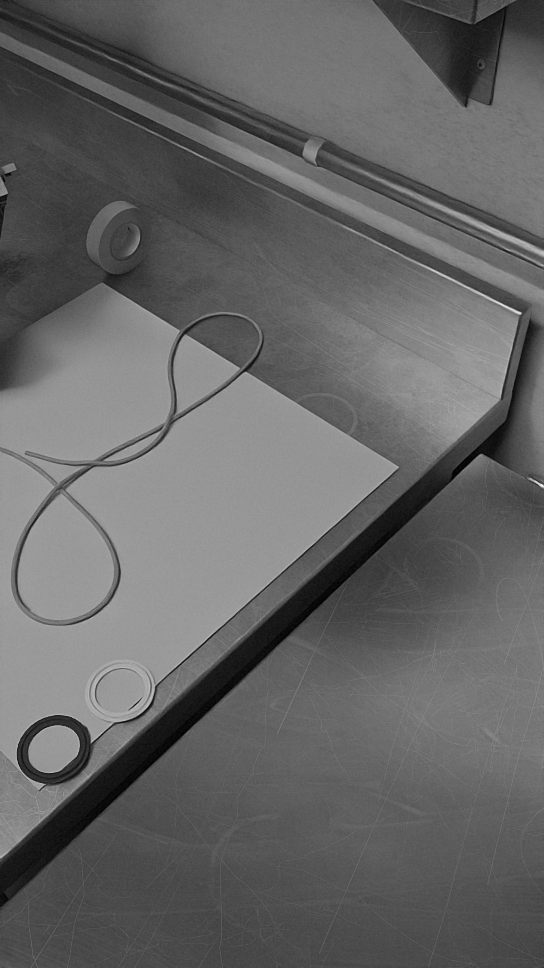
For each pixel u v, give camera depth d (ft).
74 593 2.404
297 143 2.912
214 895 1.939
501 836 2.013
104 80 3.537
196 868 1.975
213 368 2.962
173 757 2.138
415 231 2.893
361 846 2.002
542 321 2.751
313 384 2.918
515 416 3.048
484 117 2.497
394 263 2.845
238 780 2.101
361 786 2.089
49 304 3.191
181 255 3.369
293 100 2.934
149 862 1.984
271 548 2.493
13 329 3.106
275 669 2.285
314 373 2.951
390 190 2.752
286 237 3.121
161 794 2.081
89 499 2.611
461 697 2.230
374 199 2.935
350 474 2.662
